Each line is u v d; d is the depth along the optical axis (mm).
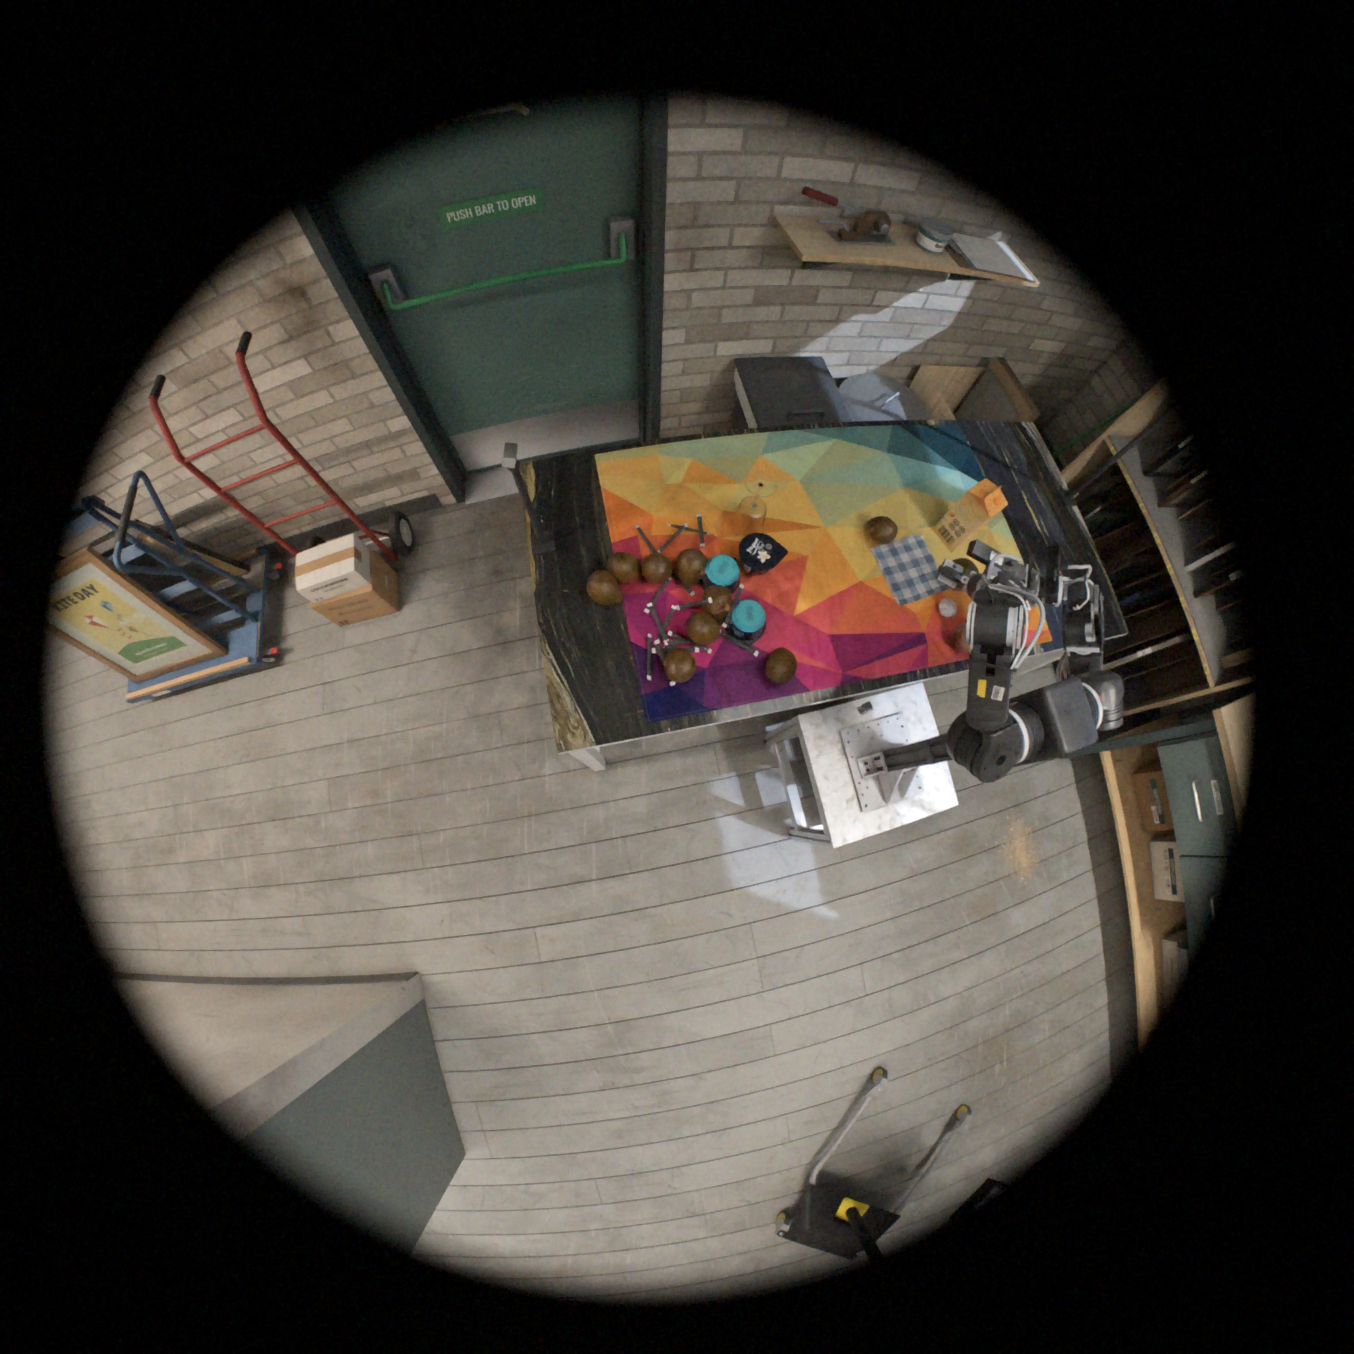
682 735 1919
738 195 1007
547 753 1903
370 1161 1023
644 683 1167
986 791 1863
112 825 1797
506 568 2074
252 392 1037
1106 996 1634
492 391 1738
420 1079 1453
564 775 1885
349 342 1207
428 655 1989
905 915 1759
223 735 1909
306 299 1017
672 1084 1620
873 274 1285
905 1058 1623
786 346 1595
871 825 1383
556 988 1707
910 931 1744
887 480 1301
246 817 1829
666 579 1166
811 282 1318
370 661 1984
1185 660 1625
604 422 2051
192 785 1855
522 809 1855
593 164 967
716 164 913
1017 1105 1540
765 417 1522
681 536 1252
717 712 1153
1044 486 1319
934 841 1822
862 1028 1660
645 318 1494
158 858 1772
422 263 1146
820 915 1766
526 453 2141
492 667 1977
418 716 1933
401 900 1771
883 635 1195
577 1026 1673
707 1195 1499
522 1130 1567
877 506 1280
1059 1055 1584
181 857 1778
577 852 1822
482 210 1033
